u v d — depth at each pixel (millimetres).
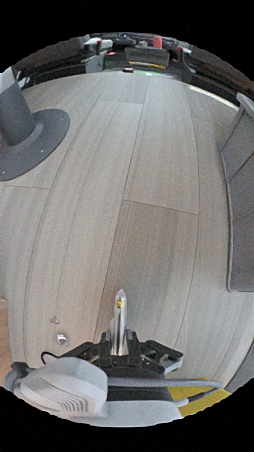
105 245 310
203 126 393
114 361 130
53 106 432
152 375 84
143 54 755
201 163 354
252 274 201
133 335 199
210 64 284
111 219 321
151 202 329
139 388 64
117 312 195
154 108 409
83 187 339
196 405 94
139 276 295
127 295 287
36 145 363
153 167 349
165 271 296
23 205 334
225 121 412
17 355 241
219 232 312
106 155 359
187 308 277
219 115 420
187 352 250
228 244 305
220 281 287
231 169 307
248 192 241
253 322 252
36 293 287
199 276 292
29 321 270
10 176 348
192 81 530
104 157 358
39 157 356
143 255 304
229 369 215
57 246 310
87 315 278
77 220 322
